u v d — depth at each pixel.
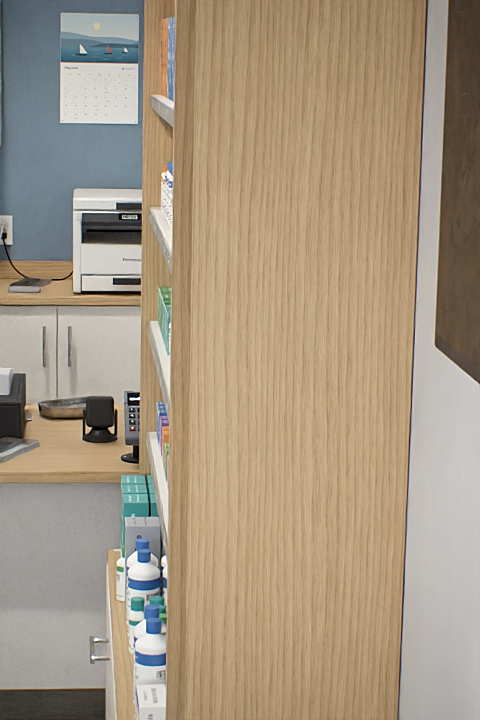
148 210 3.916
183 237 2.679
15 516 4.405
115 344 6.181
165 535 3.164
